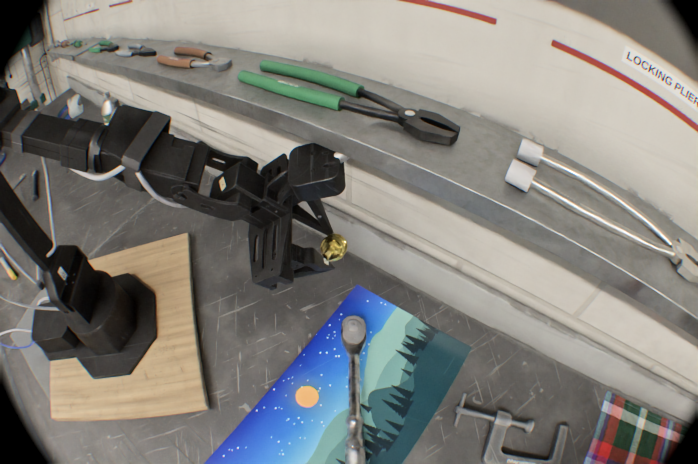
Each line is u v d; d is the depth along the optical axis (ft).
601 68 0.723
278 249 1.132
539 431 1.377
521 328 1.651
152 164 0.882
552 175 0.903
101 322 1.364
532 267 1.441
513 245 1.437
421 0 0.921
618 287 0.683
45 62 5.470
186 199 0.978
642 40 0.579
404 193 1.637
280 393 1.540
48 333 1.344
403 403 1.523
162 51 1.632
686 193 0.719
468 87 1.043
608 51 0.677
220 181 1.078
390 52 1.118
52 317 1.417
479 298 1.705
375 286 1.973
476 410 1.491
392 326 1.800
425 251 1.805
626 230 0.712
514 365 1.640
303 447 1.365
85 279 1.374
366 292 1.935
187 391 1.451
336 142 0.966
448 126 0.968
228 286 1.940
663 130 0.685
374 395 1.551
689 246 0.675
